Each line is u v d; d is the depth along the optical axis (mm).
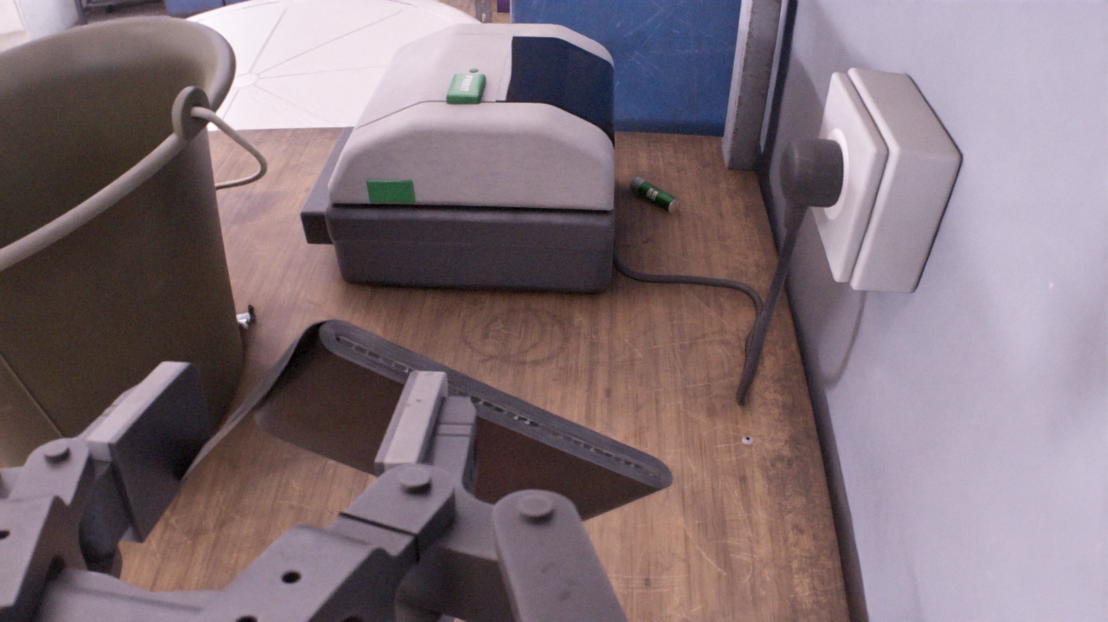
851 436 485
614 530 466
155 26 476
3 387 354
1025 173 275
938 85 357
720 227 688
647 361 569
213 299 469
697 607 428
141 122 516
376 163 530
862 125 353
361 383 157
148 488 130
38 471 106
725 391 548
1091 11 216
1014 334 284
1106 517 208
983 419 308
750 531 465
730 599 431
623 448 184
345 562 87
